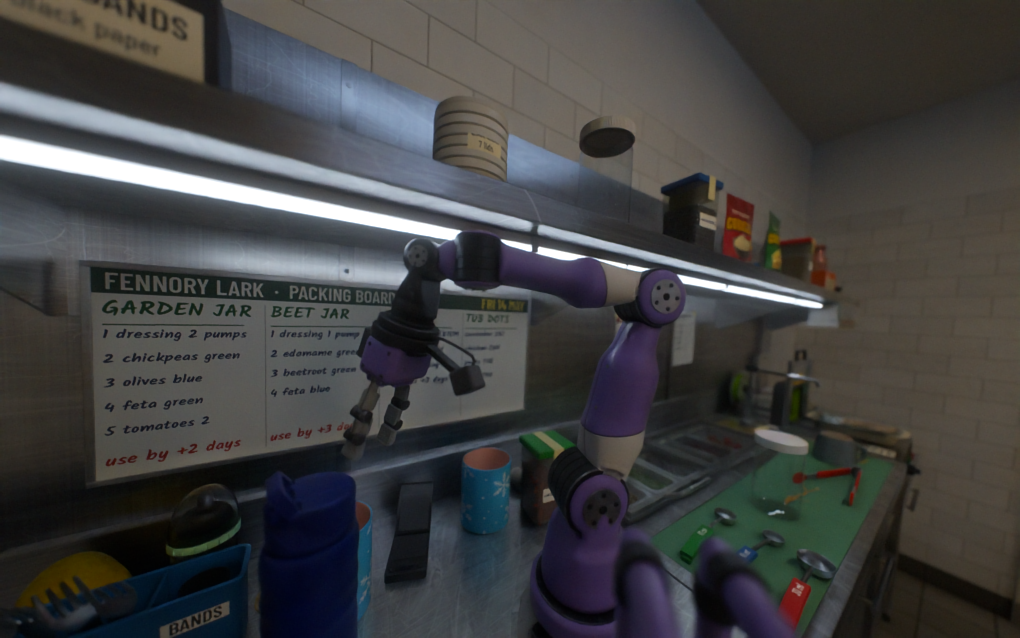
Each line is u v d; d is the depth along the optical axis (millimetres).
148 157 218
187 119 194
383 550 505
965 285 1490
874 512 668
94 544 386
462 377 280
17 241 309
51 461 374
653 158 1026
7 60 158
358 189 278
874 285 1734
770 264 889
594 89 853
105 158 208
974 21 1138
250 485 483
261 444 479
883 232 1708
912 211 1625
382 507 581
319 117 502
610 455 314
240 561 378
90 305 376
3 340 350
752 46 1279
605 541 311
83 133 202
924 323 1590
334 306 522
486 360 696
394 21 560
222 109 203
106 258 388
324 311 514
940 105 1554
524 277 299
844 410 1829
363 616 395
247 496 475
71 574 333
